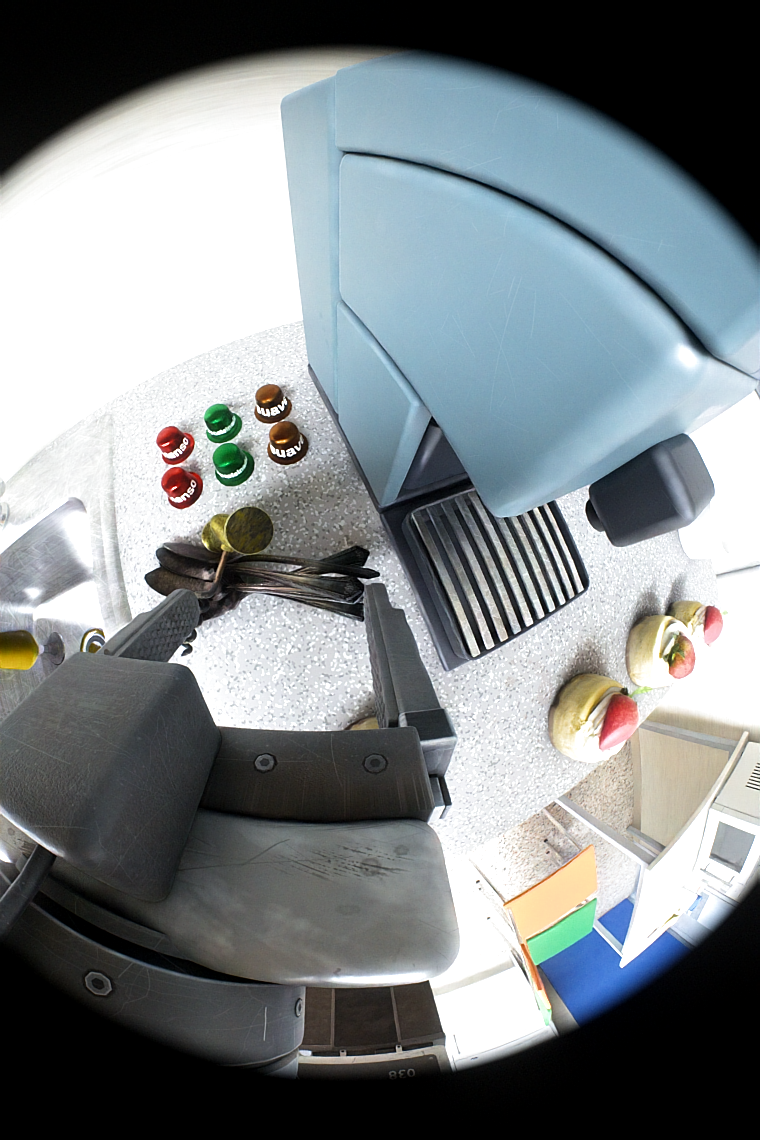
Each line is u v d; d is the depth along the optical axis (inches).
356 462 8.56
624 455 2.01
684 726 24.28
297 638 8.14
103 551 8.46
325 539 8.72
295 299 10.17
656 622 7.14
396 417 4.63
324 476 9.13
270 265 8.00
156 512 8.85
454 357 2.54
